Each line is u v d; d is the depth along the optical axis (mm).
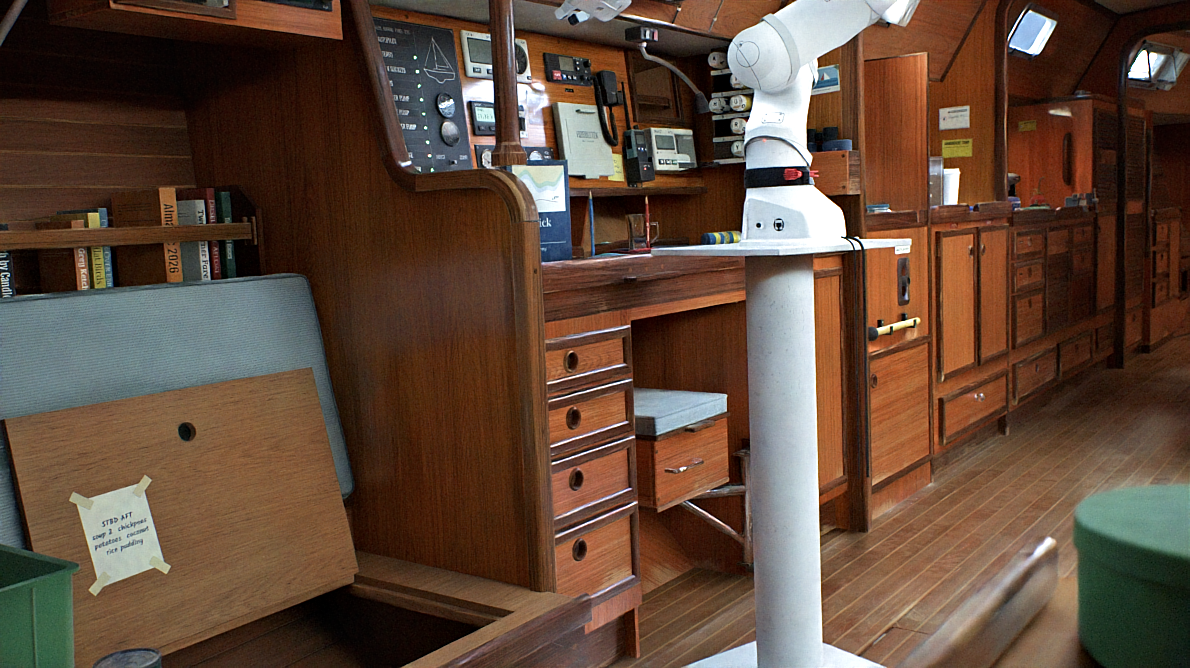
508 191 1790
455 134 2501
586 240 3379
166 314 1833
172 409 1765
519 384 1823
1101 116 5478
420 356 1973
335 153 2046
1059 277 4953
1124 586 512
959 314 3849
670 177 3220
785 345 1997
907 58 3588
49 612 1193
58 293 1706
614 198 3519
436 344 1945
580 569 2140
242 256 2200
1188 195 8056
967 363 3934
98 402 1706
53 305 1684
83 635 1584
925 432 3609
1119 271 5873
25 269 1990
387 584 1940
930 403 3622
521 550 1879
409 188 1925
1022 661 542
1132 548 504
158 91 2258
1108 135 5623
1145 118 6244
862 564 2899
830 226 1928
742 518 2778
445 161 2468
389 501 2066
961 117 4363
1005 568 577
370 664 2134
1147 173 6292
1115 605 518
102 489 1650
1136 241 6200
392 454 2046
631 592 2308
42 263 1945
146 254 2057
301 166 2108
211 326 1897
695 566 2928
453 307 1910
